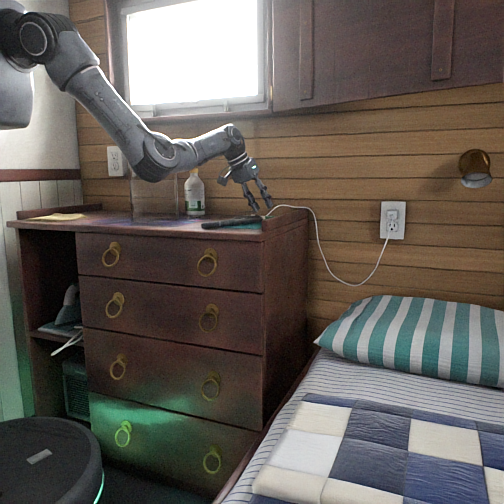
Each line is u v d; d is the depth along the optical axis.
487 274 1.274
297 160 1.447
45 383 1.579
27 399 1.647
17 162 1.552
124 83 1.640
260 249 1.079
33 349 1.523
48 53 0.883
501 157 1.212
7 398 1.566
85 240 1.304
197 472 1.276
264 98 1.437
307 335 1.538
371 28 1.109
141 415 1.328
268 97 1.383
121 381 1.338
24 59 0.953
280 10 1.297
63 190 1.754
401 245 1.359
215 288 1.168
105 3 1.568
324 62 1.217
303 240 1.423
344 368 1.040
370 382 0.961
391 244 1.372
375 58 1.112
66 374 1.593
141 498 1.331
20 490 1.017
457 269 1.305
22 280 1.473
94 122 1.756
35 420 1.303
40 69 1.616
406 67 1.061
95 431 1.421
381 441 0.695
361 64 1.141
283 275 1.249
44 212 1.540
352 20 1.142
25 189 1.590
